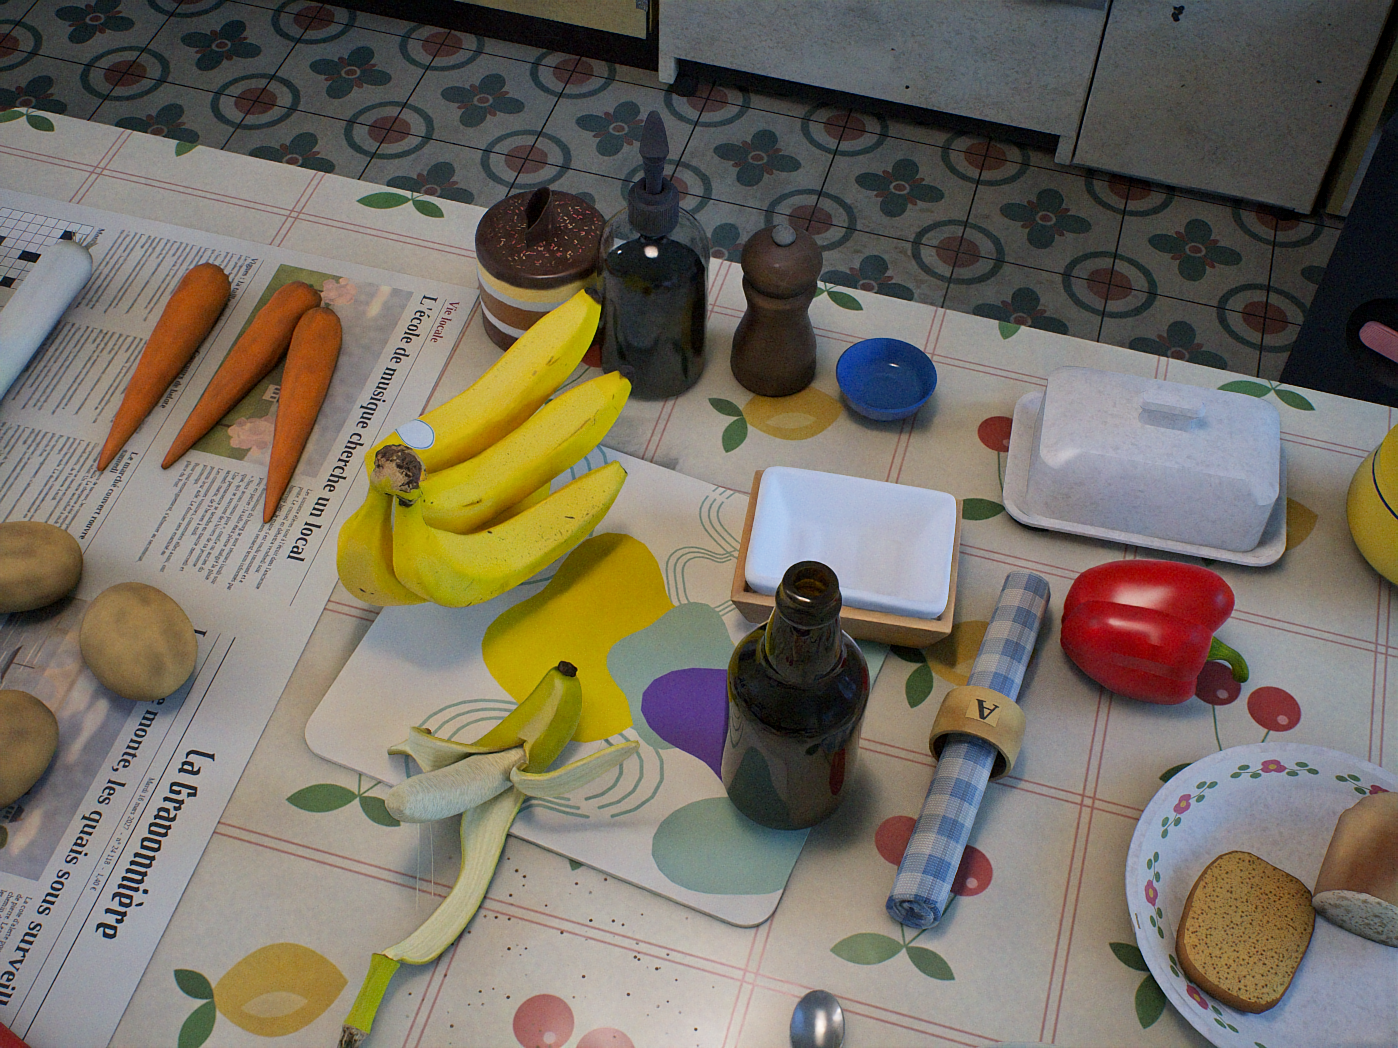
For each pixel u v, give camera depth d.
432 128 2.427
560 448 0.999
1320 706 0.994
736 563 1.040
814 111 2.473
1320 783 0.945
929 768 0.962
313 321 1.115
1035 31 2.214
